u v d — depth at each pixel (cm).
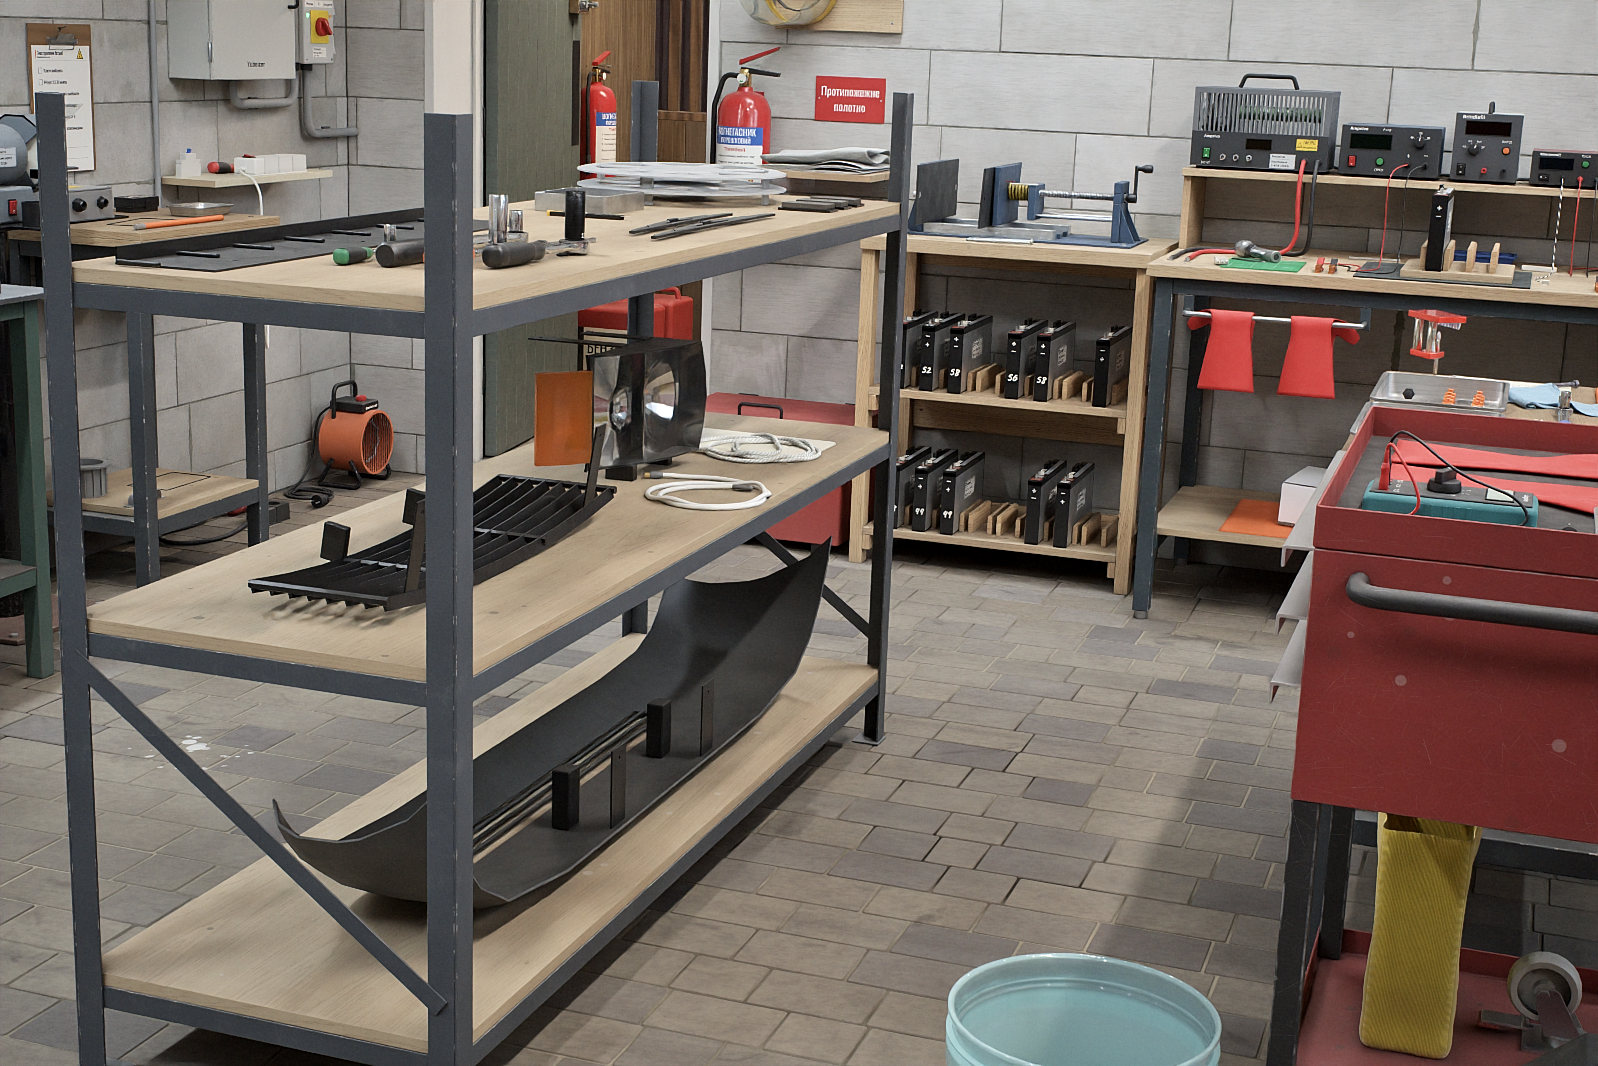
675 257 291.3
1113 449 571.3
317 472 634.6
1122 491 527.7
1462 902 258.0
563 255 279.8
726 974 310.4
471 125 231.1
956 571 550.8
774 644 396.1
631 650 417.8
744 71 572.1
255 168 559.2
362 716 419.4
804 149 582.9
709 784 345.1
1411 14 523.5
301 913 289.7
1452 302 472.0
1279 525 516.9
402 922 288.0
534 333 698.5
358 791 378.6
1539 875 359.6
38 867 340.4
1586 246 521.0
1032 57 556.9
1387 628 215.0
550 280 255.2
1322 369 475.1
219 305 243.0
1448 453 264.5
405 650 250.4
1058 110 557.5
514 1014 268.3
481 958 277.8
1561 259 523.6
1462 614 205.5
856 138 577.3
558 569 290.3
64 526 256.4
